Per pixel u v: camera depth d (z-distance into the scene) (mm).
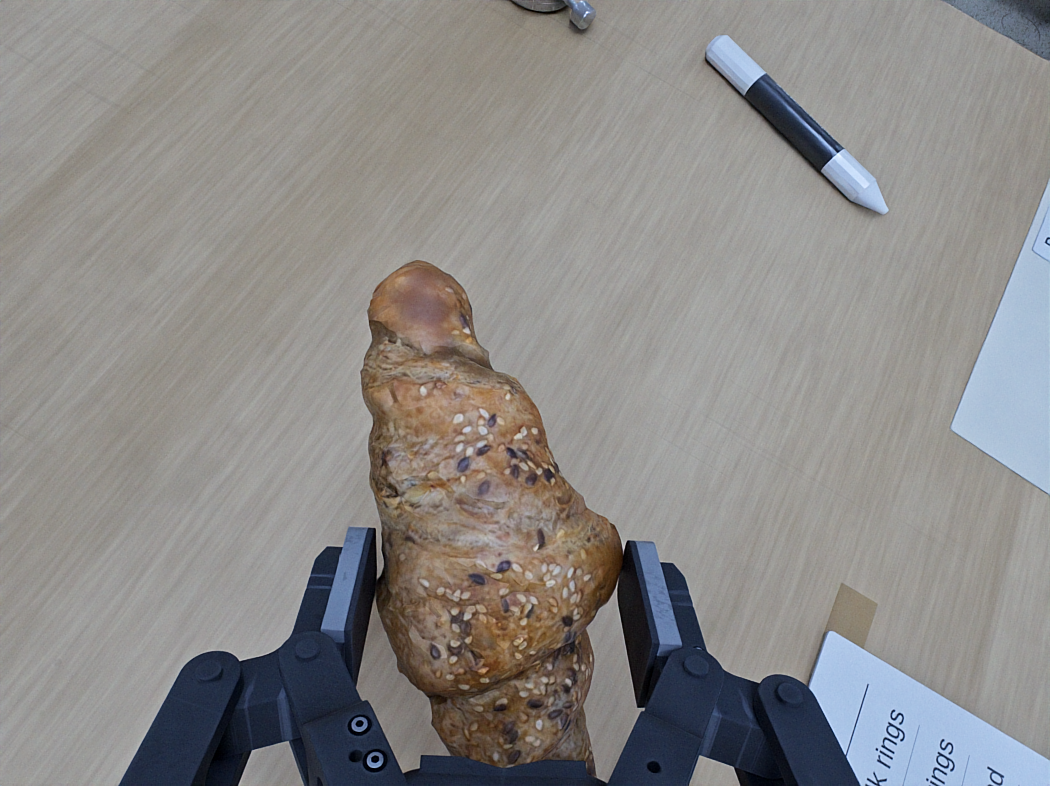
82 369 299
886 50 457
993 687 321
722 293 369
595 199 376
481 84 389
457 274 346
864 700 305
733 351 358
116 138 339
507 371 333
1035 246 418
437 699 195
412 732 273
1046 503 360
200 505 288
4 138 328
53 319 304
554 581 176
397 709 275
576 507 189
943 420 366
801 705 153
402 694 277
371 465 197
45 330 302
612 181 382
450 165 367
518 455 184
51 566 271
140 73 353
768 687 156
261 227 336
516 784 135
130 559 277
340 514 297
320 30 382
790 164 409
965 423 367
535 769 139
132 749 256
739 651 307
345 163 356
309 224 341
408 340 189
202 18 371
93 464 287
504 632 176
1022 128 454
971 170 433
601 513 317
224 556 283
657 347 351
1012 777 305
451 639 178
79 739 254
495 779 136
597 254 364
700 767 287
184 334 312
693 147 400
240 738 153
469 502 178
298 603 282
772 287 376
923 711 308
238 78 362
